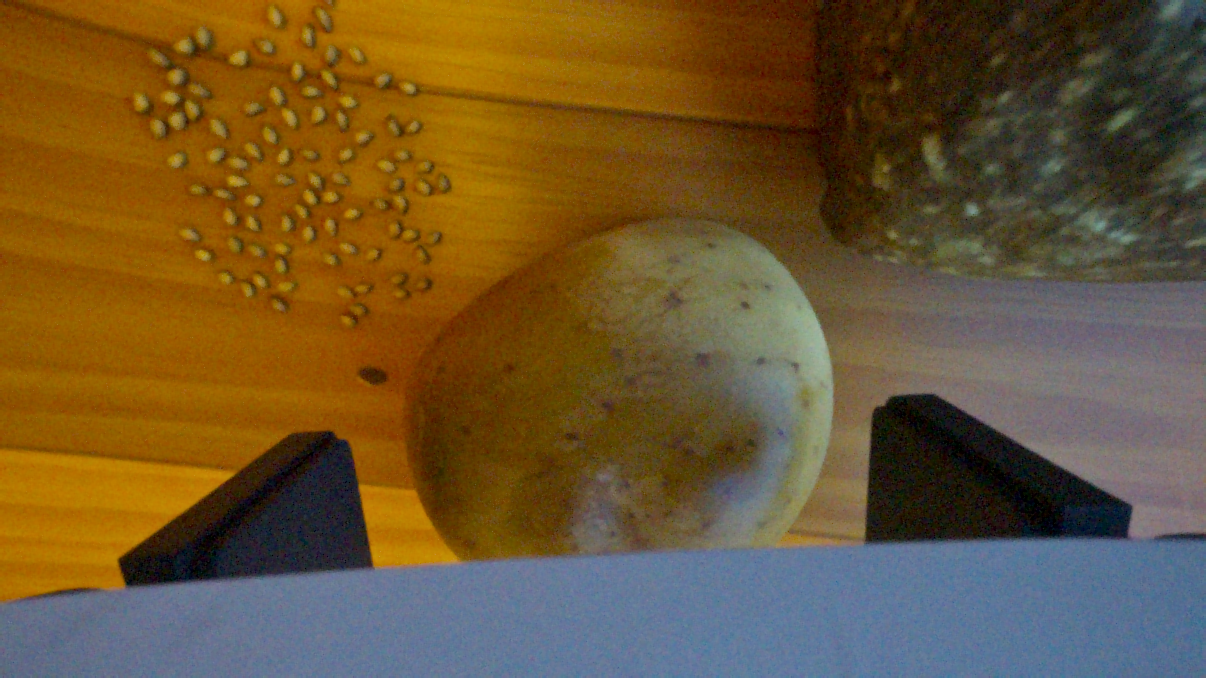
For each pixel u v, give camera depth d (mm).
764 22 148
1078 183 106
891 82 111
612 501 120
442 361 130
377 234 166
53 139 164
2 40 159
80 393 182
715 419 116
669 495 120
